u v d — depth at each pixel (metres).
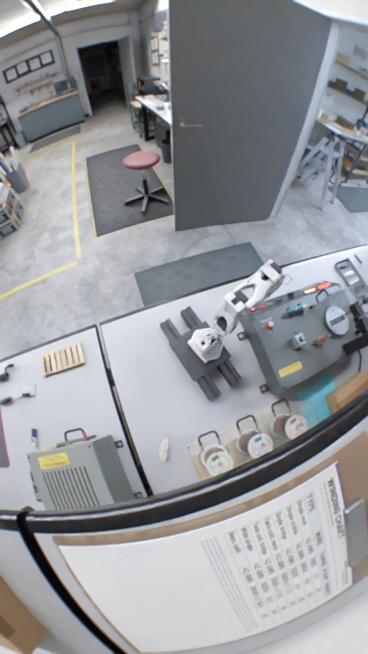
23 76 1.780
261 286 0.505
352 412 0.163
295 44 0.393
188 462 0.619
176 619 0.081
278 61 0.544
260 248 1.870
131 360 0.738
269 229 1.962
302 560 0.105
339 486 0.133
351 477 0.135
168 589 0.101
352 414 0.162
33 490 0.556
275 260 1.824
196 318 0.746
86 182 2.313
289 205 2.121
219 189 1.558
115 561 0.113
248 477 0.149
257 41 0.431
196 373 0.676
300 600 0.079
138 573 0.109
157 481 0.596
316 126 2.092
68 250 1.893
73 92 2.598
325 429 0.161
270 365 0.636
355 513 0.112
